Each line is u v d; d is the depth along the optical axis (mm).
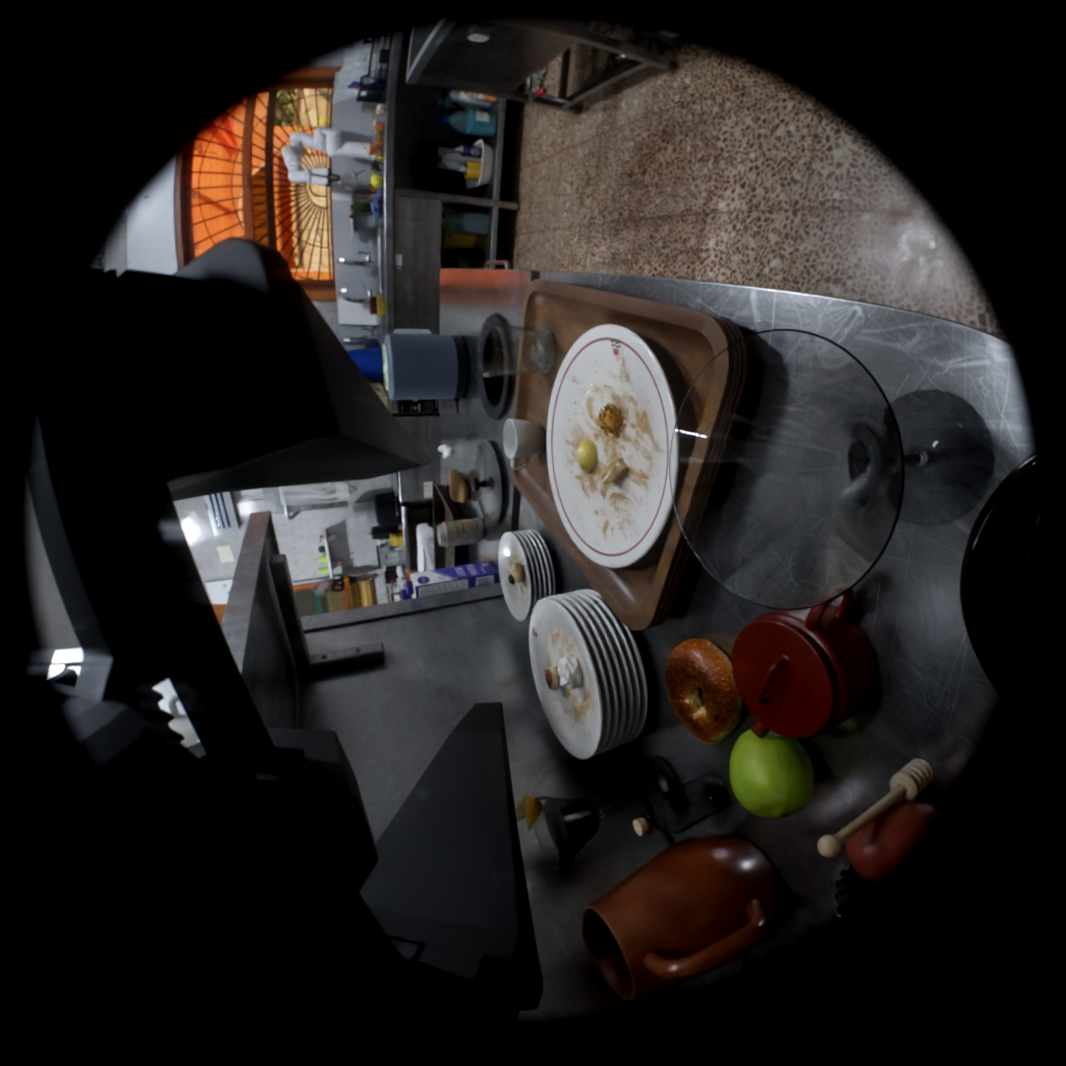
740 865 352
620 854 501
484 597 904
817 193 1019
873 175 863
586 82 1847
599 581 541
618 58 1558
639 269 1746
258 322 53
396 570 3885
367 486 4012
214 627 63
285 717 565
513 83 1709
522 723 660
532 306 644
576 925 429
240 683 65
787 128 1038
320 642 762
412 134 2844
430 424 3180
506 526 967
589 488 554
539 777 586
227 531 3573
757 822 384
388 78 2078
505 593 832
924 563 243
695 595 442
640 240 1711
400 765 581
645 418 437
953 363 213
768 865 362
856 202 929
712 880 339
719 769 430
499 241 3103
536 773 591
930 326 221
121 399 52
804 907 328
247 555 544
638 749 570
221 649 64
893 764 264
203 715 62
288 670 644
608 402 494
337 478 109
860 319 261
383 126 2289
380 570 4487
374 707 658
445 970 75
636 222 1715
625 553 472
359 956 66
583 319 540
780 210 1132
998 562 173
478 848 102
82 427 52
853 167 905
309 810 54
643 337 439
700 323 343
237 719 63
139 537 54
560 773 593
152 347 52
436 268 2718
